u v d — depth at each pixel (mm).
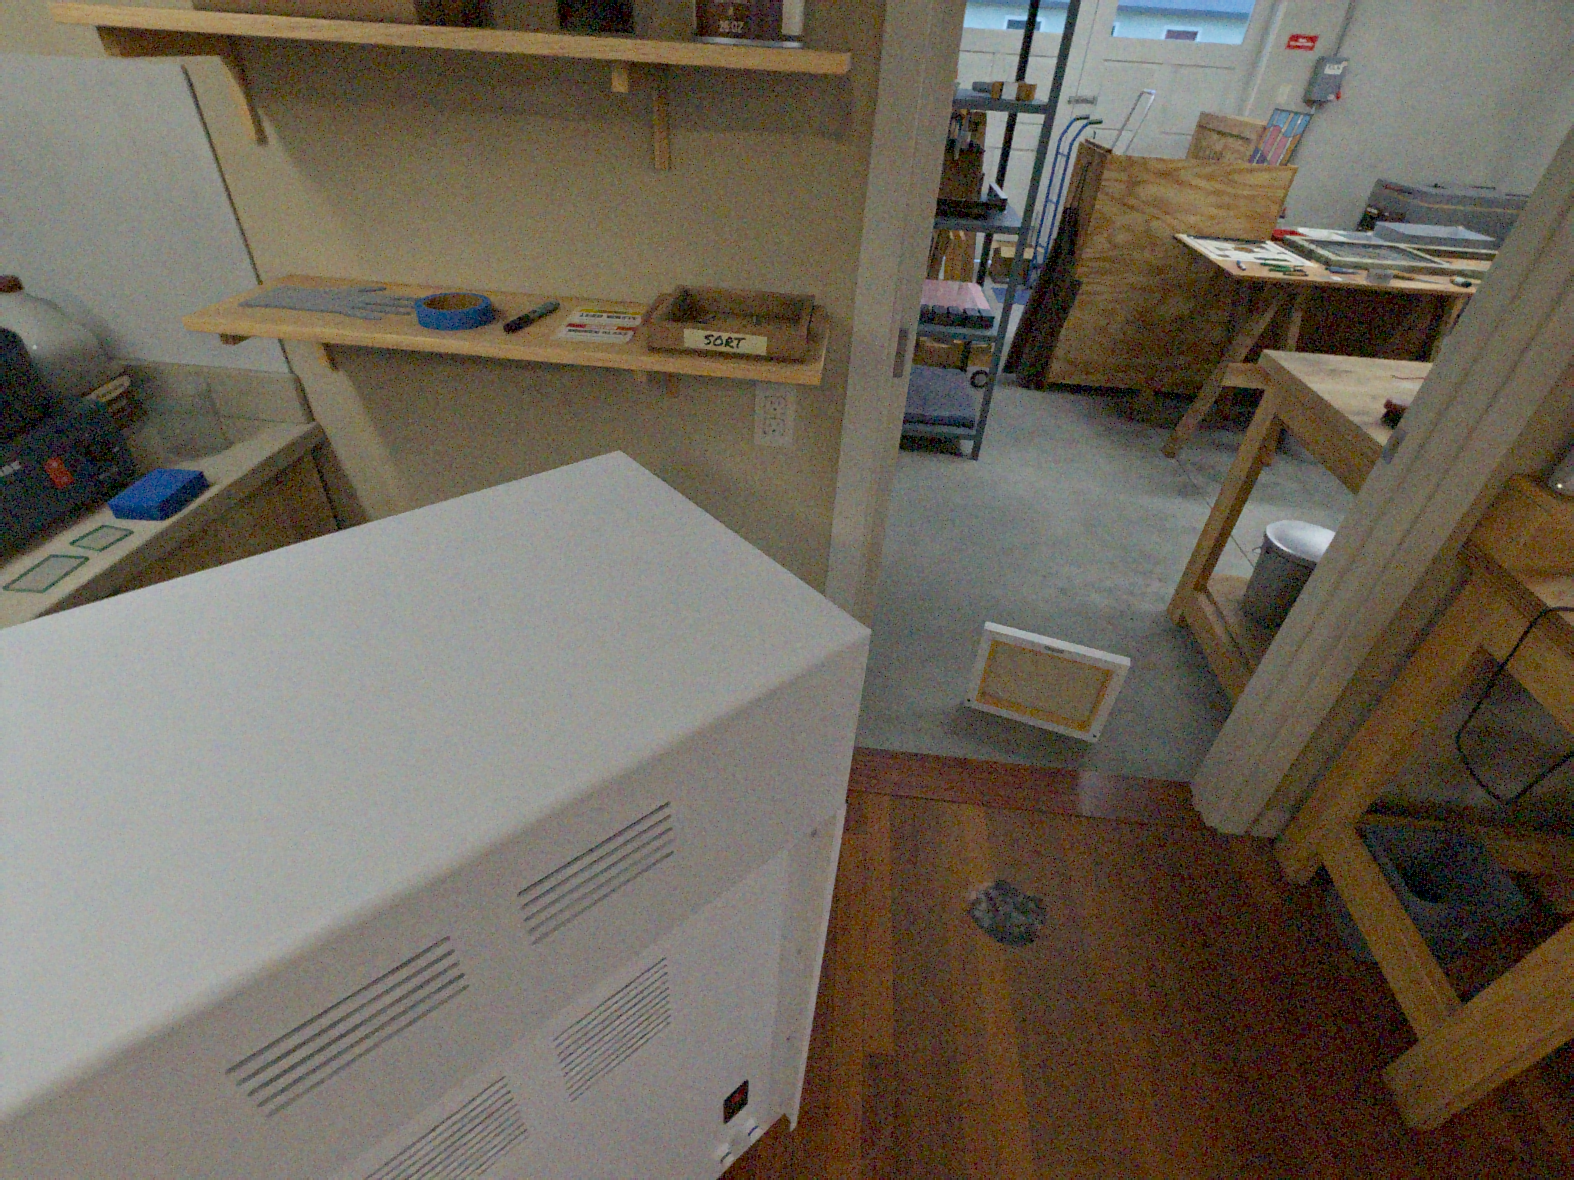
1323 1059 1380
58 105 1088
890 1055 1347
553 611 572
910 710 2047
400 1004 427
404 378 1300
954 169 2914
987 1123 1270
